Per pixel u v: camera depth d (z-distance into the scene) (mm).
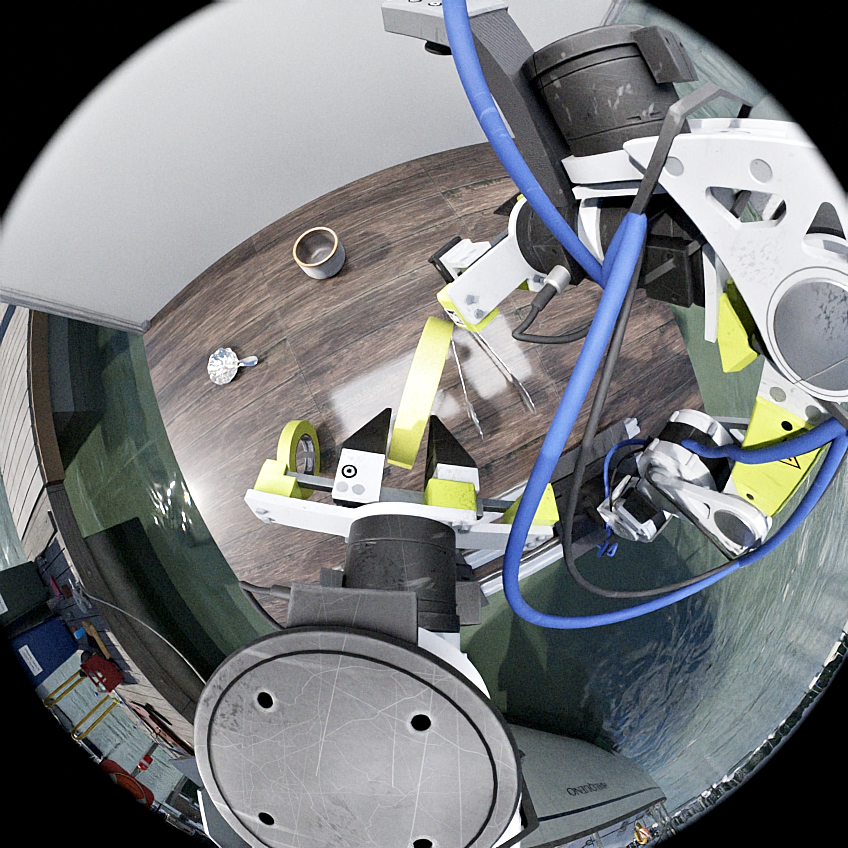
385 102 284
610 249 79
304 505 126
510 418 492
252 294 468
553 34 152
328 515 127
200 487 486
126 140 105
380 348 481
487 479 497
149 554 1534
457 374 486
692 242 58
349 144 355
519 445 495
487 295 157
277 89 182
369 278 473
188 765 184
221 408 479
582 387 80
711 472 145
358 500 132
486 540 146
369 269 472
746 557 99
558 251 115
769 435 67
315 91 215
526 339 130
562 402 85
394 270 473
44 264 127
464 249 165
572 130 61
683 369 496
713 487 145
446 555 119
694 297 74
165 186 222
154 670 909
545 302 127
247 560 496
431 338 183
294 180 382
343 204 462
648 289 87
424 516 122
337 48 151
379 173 459
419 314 479
